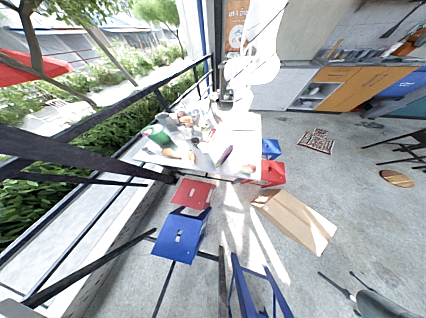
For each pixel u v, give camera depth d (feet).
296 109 6.486
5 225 2.883
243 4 3.976
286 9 3.913
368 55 4.283
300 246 2.623
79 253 2.704
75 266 2.553
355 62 4.005
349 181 3.643
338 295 2.130
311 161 4.233
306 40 4.546
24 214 3.100
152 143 2.054
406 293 2.115
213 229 2.913
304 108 6.259
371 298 1.692
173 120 2.111
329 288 2.191
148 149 1.756
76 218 3.231
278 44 4.816
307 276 2.306
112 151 4.740
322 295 2.138
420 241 2.599
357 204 3.176
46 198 3.389
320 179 3.730
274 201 2.493
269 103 6.235
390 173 3.726
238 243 2.704
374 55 4.392
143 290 2.267
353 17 3.812
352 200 3.253
